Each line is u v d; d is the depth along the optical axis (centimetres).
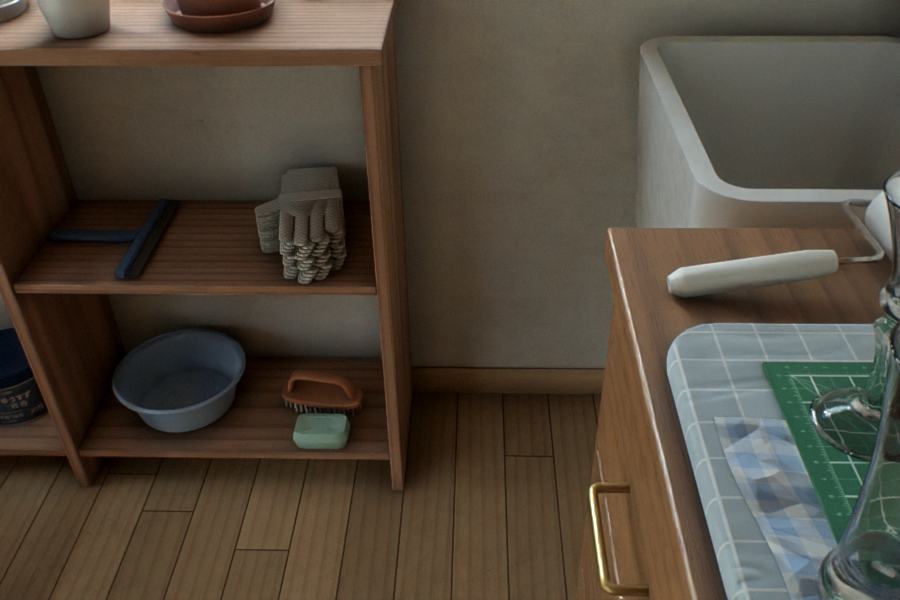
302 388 152.6
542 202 143.7
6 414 148.5
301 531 142.3
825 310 67.0
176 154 139.9
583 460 154.6
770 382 55.3
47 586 134.1
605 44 127.2
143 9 113.4
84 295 147.8
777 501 47.5
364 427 149.3
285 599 131.9
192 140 138.3
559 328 159.9
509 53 128.4
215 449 145.3
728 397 54.5
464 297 156.1
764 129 125.2
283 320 160.3
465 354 164.3
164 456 145.9
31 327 130.2
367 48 100.9
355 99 133.4
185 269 127.5
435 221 146.5
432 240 148.8
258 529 142.7
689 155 90.8
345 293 124.1
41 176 132.9
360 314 159.0
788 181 129.5
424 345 163.2
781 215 84.0
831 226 84.8
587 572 97.6
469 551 138.8
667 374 61.1
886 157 121.3
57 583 134.6
